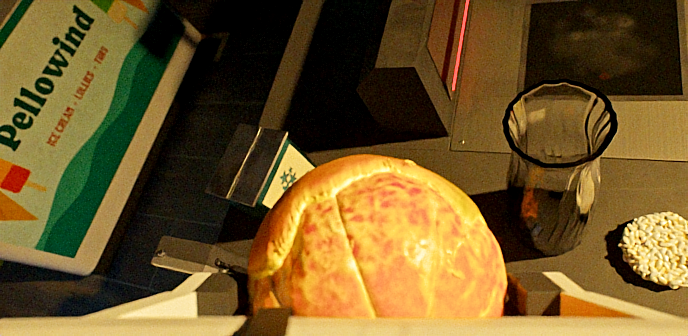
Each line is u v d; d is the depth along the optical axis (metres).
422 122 0.508
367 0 0.684
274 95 0.661
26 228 1.521
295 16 2.174
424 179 0.112
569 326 0.067
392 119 0.517
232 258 0.449
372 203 0.099
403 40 0.430
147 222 1.899
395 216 0.097
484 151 0.501
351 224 0.096
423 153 0.528
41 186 1.555
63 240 1.637
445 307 0.094
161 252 0.433
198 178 1.909
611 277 0.401
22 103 1.486
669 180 0.421
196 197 1.864
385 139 0.556
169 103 2.052
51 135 1.575
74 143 1.652
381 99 0.480
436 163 0.516
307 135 0.603
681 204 0.408
